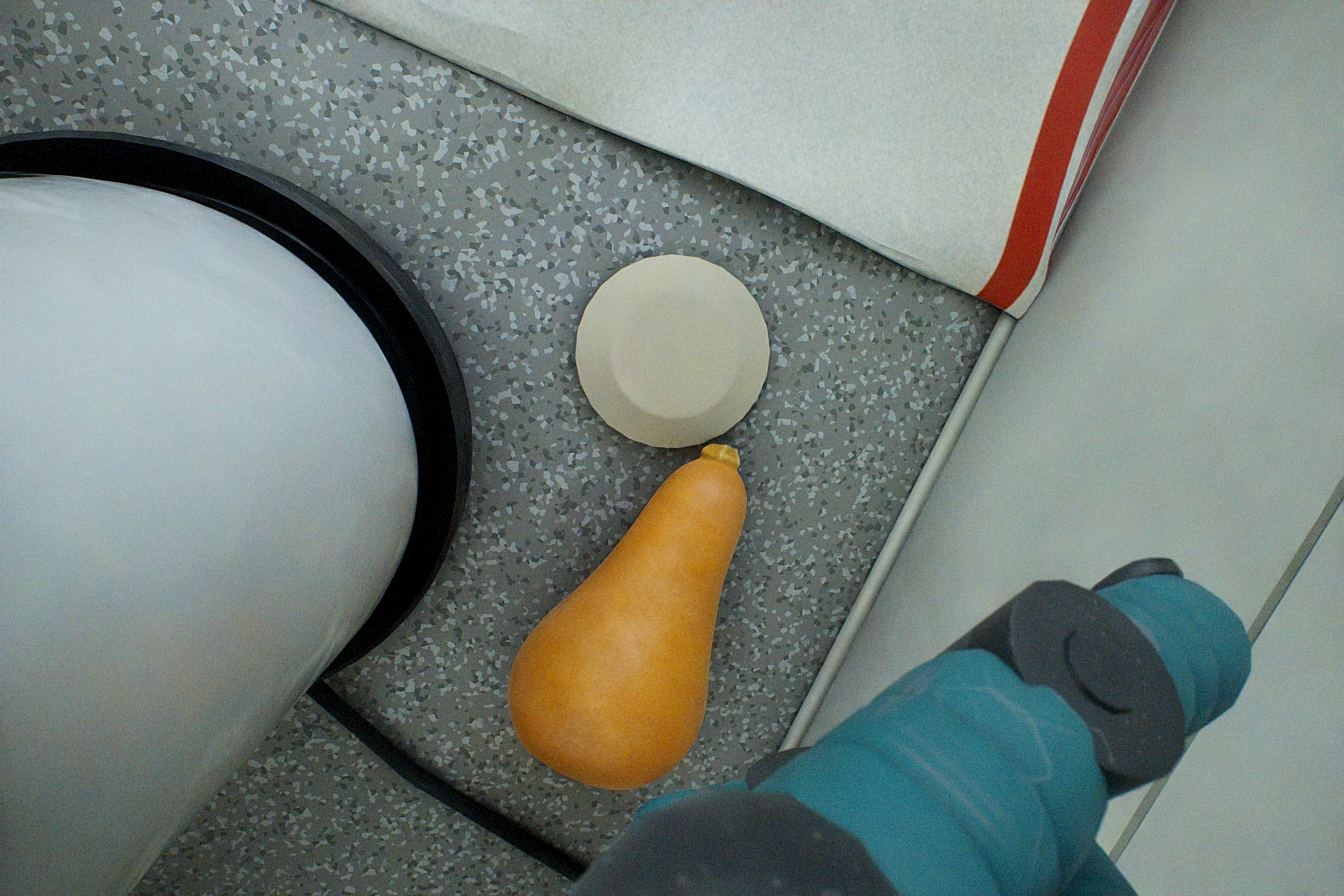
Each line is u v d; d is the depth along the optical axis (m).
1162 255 0.228
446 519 0.249
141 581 0.106
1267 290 0.190
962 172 0.268
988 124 0.266
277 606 0.144
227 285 0.167
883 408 0.292
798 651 0.315
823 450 0.292
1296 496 0.164
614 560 0.258
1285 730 0.149
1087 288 0.256
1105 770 0.053
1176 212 0.229
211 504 0.125
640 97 0.241
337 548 0.170
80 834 0.096
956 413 0.295
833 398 0.287
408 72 0.230
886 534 0.308
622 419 0.267
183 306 0.148
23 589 0.088
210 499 0.125
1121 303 0.238
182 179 0.212
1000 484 0.261
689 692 0.248
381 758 0.284
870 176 0.262
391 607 0.255
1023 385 0.270
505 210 0.247
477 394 0.261
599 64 0.236
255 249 0.191
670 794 0.094
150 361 0.129
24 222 0.138
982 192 0.270
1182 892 0.155
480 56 0.229
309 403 0.167
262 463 0.142
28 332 0.113
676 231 0.259
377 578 0.206
